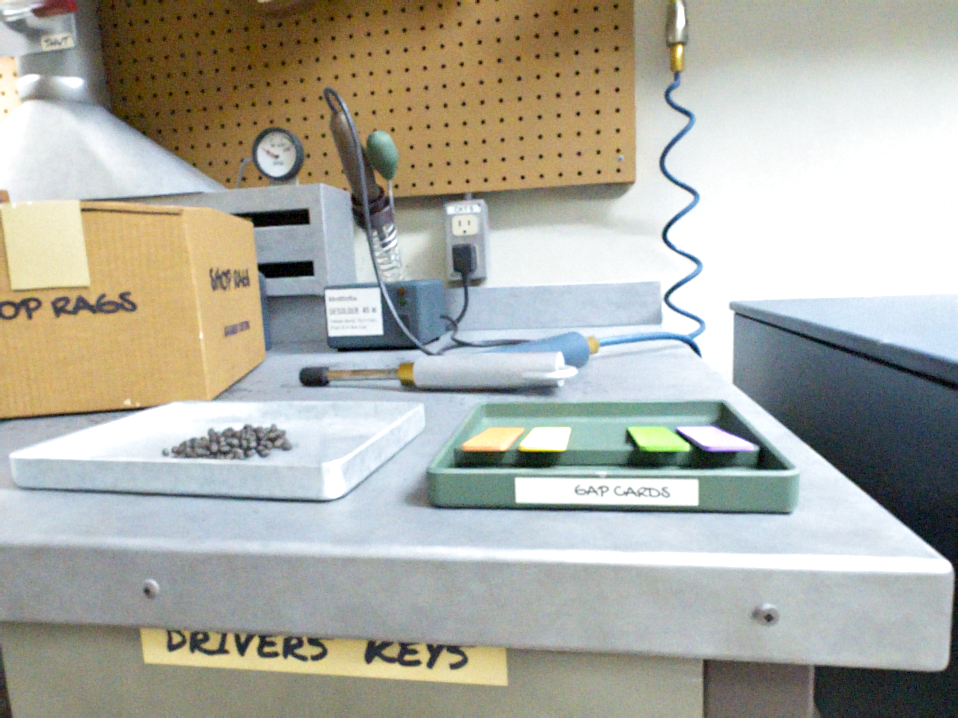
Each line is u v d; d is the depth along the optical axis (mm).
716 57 813
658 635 188
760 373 619
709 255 850
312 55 865
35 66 805
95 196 820
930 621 175
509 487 222
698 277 857
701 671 219
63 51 812
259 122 891
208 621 213
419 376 444
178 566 211
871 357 388
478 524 213
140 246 415
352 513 228
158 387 427
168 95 907
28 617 225
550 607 192
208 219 466
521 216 883
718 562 182
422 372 443
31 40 792
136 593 216
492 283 903
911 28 773
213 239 475
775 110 811
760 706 233
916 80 781
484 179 853
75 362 417
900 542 186
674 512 215
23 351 411
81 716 266
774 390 574
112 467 258
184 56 894
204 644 250
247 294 580
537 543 196
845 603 178
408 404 340
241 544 208
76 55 822
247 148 900
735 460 246
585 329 817
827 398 448
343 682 243
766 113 813
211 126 903
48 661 264
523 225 884
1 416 414
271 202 787
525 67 823
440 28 833
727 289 853
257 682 249
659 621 187
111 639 257
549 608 192
